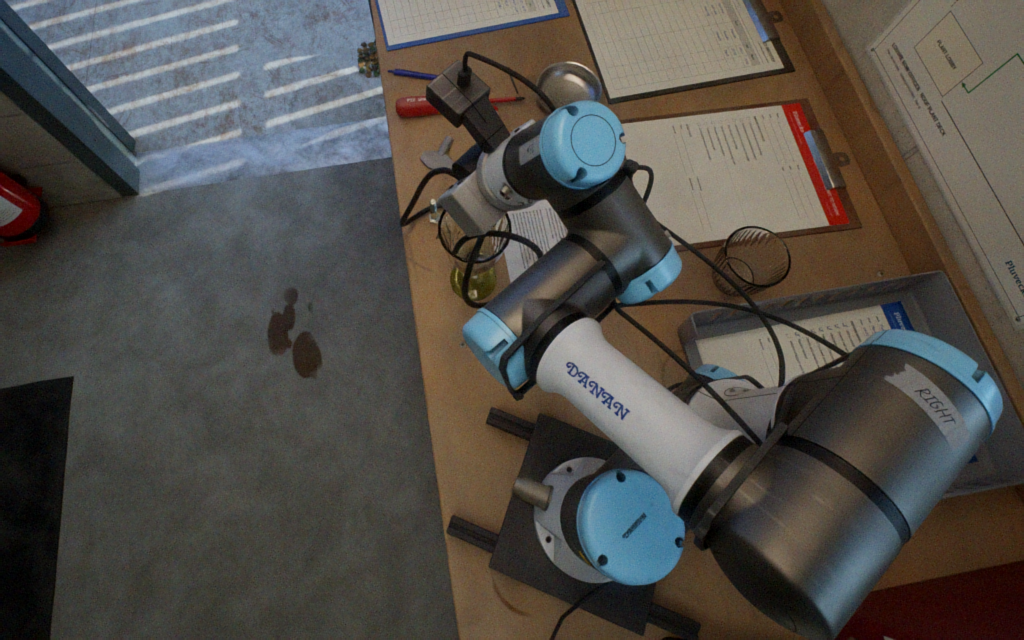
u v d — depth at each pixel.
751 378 0.545
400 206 0.875
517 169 0.481
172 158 1.938
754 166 0.896
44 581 1.476
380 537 1.517
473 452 0.744
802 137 0.916
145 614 1.452
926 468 0.305
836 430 0.321
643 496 0.506
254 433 1.614
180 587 1.474
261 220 1.858
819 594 0.282
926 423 0.312
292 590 1.472
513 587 0.687
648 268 0.456
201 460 1.588
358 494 1.556
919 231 0.808
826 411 0.334
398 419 1.628
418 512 1.539
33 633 1.434
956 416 0.313
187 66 2.088
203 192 1.896
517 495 0.654
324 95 2.041
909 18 0.794
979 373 0.329
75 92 1.651
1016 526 0.712
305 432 1.615
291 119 2.003
